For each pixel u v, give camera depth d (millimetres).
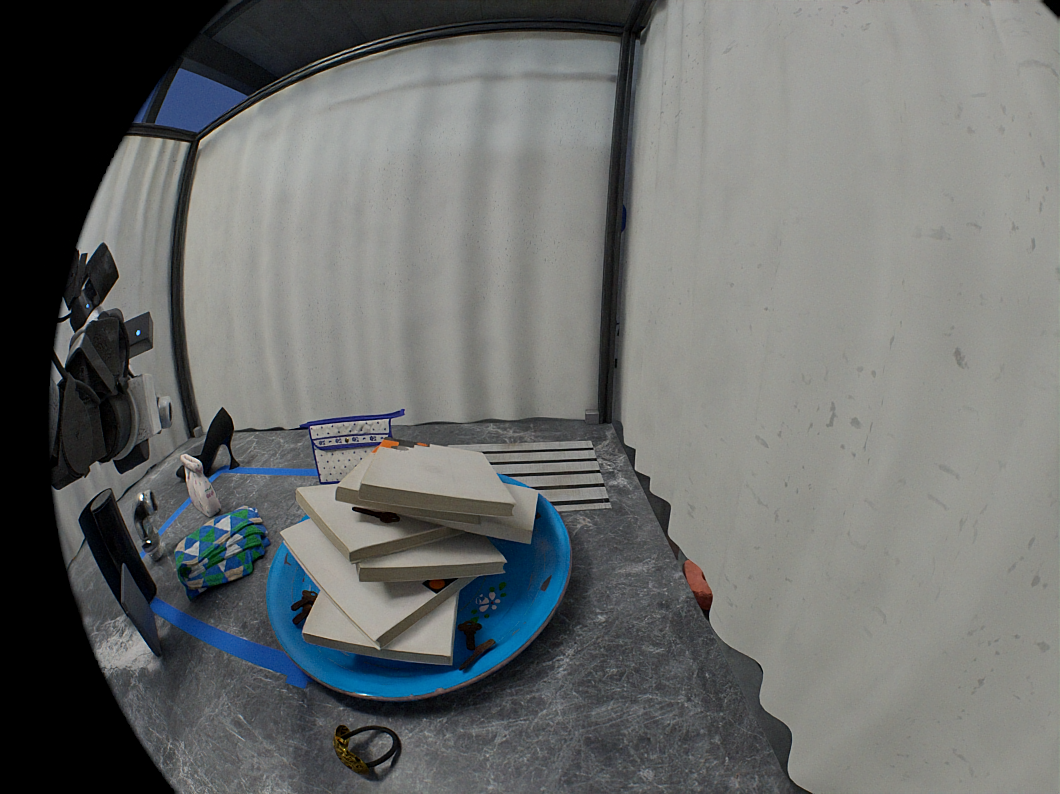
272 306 567
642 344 665
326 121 434
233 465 468
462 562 299
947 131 86
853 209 169
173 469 377
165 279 320
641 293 638
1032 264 69
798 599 250
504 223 679
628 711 250
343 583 245
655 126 512
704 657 307
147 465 320
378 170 545
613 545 464
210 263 435
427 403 786
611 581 403
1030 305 74
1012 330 88
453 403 794
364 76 416
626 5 1118
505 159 624
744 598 296
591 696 262
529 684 266
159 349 359
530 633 284
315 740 140
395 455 353
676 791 179
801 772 170
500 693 251
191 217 334
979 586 93
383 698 188
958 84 66
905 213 132
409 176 573
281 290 569
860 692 149
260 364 614
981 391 110
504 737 211
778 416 247
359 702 197
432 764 170
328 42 692
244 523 312
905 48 77
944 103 78
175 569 189
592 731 229
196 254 398
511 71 533
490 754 194
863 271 176
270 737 112
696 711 251
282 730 127
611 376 820
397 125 510
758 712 870
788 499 249
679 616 358
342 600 227
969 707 85
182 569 176
